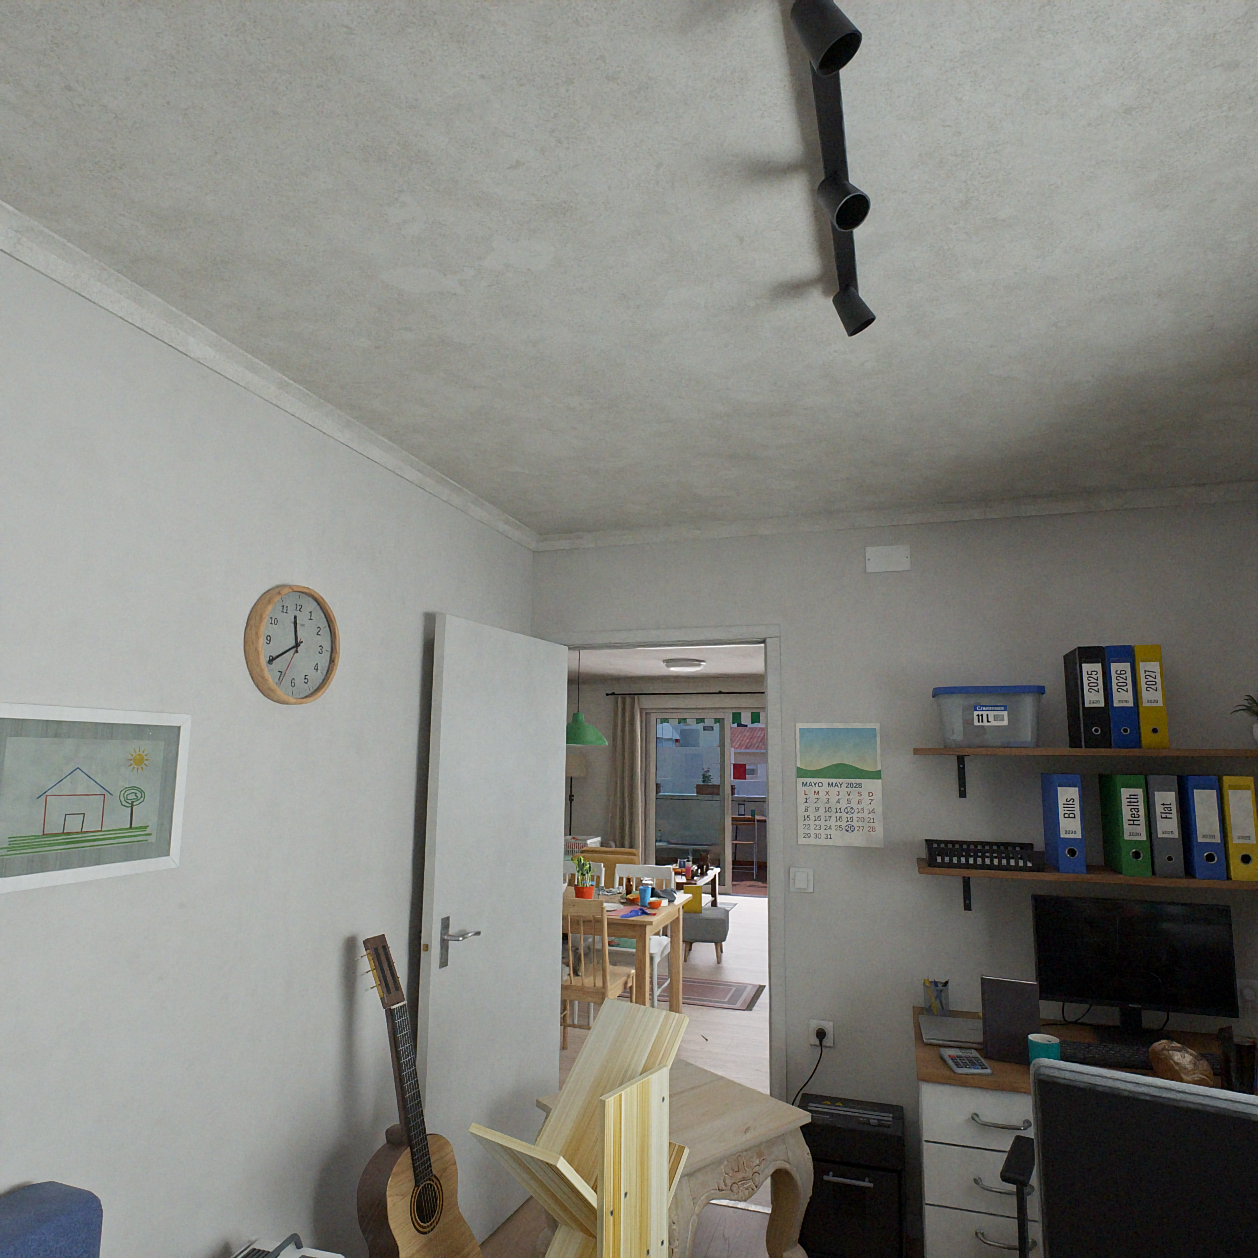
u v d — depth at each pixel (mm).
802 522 3132
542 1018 3041
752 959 6389
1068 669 2710
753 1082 3969
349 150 1242
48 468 1479
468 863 2655
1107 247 1453
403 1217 1946
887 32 1025
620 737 9826
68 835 1477
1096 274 1535
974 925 2764
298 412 2111
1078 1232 1568
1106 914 2491
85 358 1556
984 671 2871
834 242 1415
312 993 2096
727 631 3173
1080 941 2505
